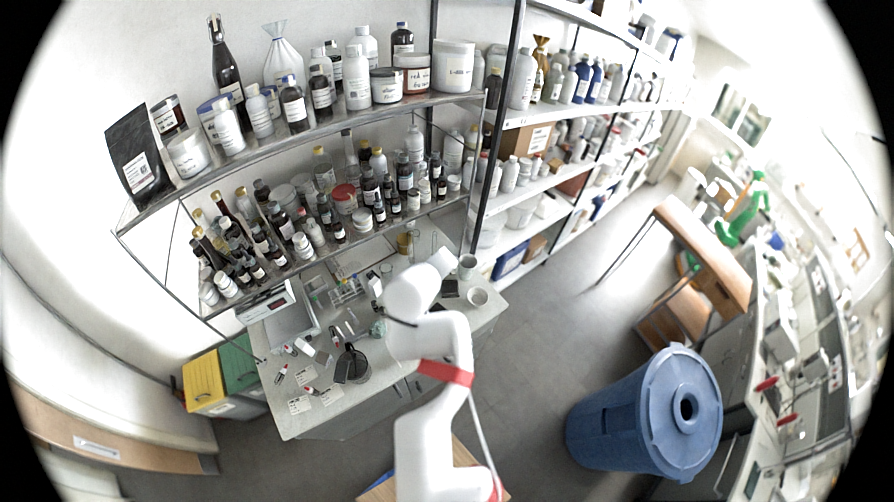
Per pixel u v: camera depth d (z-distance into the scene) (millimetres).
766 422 524
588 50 1327
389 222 796
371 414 1100
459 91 608
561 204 1804
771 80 1369
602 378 1676
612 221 2877
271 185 861
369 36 503
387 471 1248
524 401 1585
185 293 827
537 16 960
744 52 1448
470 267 1132
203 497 792
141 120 246
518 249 1832
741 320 1264
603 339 1891
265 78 494
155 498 556
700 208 2533
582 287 2223
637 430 760
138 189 280
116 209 428
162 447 638
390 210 830
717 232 1882
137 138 249
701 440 638
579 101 1003
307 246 667
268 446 1213
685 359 922
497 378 1691
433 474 271
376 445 1350
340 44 666
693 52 2606
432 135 1187
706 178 3264
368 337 937
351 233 758
